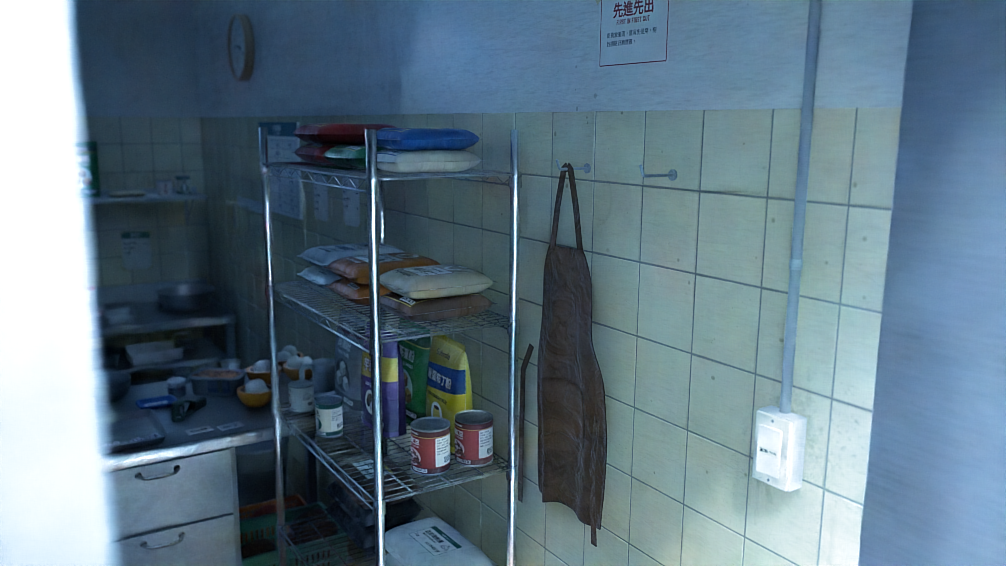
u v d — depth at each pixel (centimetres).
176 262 475.9
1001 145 95.6
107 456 243.6
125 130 450.5
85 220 446.8
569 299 180.7
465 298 205.5
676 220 158.0
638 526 176.3
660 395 166.5
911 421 108.3
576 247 185.2
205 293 438.9
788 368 136.8
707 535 159.0
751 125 140.8
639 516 175.7
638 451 173.9
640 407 172.0
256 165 386.0
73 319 34.8
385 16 255.8
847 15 123.7
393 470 254.6
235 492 267.5
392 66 255.0
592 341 174.7
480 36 210.6
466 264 227.9
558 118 186.3
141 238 463.7
